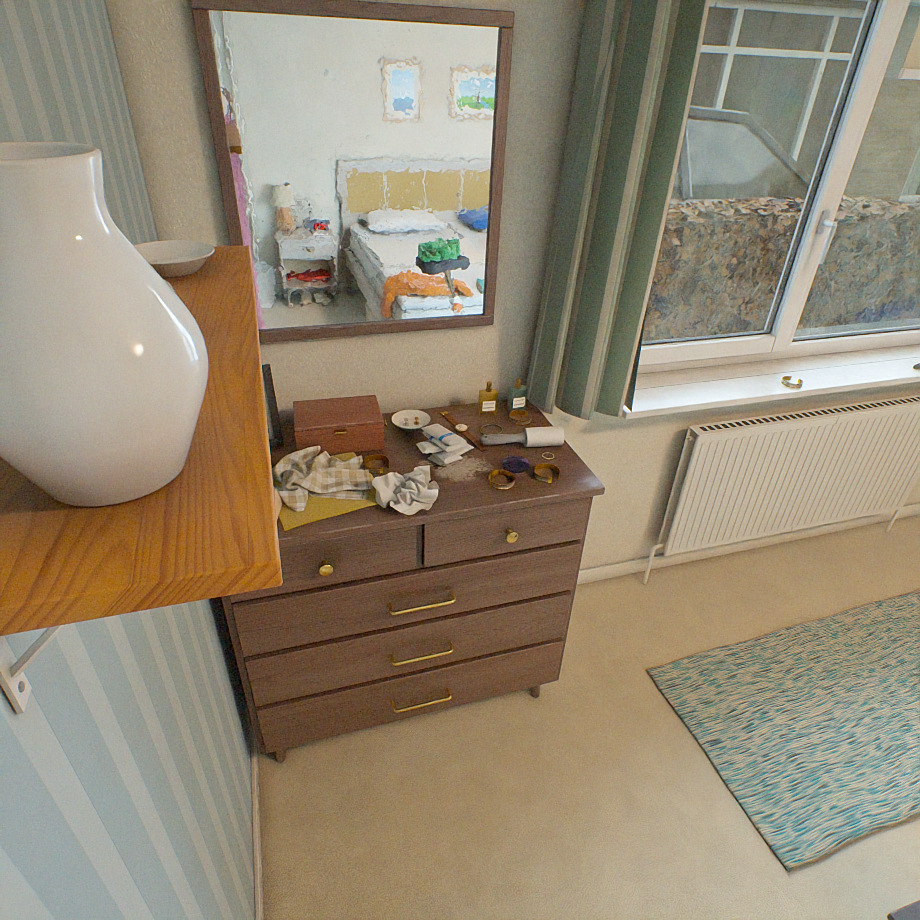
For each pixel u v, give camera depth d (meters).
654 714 1.983
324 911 1.493
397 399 1.789
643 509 2.360
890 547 2.735
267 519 0.373
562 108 1.499
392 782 1.765
